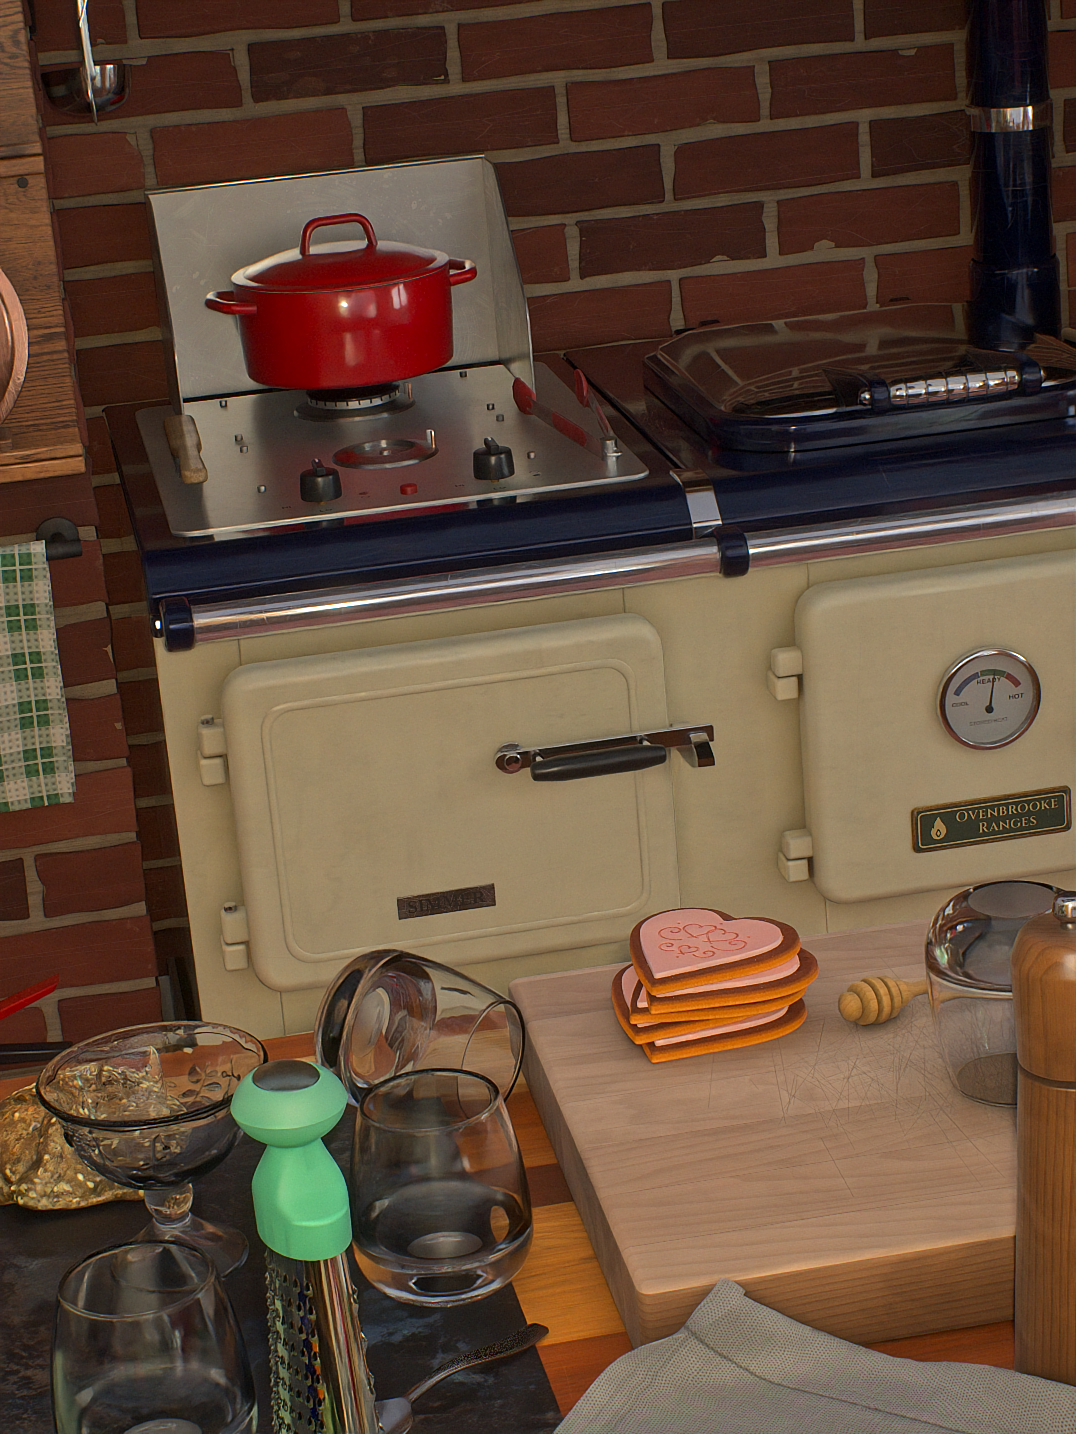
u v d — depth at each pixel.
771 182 3.311
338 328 2.969
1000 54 3.194
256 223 3.171
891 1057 1.473
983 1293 1.309
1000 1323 1.318
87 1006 2.905
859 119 3.312
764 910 2.865
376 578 2.659
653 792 2.743
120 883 2.874
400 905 2.728
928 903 2.896
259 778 2.667
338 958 2.732
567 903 2.760
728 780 2.817
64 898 2.868
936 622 2.754
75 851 2.857
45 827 2.843
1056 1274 1.218
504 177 3.254
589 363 3.230
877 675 2.759
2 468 2.654
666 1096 1.453
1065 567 2.765
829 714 2.762
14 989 2.886
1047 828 2.837
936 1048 1.479
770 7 3.254
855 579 2.759
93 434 3.253
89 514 2.758
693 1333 1.282
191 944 2.792
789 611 2.777
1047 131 3.239
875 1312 1.303
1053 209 3.381
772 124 3.295
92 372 3.233
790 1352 1.288
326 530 2.672
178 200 3.148
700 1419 1.260
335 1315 1.044
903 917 2.895
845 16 3.270
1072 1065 1.188
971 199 3.284
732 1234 1.320
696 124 3.279
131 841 2.866
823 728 2.765
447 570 2.669
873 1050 1.482
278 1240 1.041
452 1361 1.302
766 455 2.793
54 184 3.165
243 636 2.555
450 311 3.057
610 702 2.709
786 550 2.618
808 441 2.795
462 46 3.203
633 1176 1.378
